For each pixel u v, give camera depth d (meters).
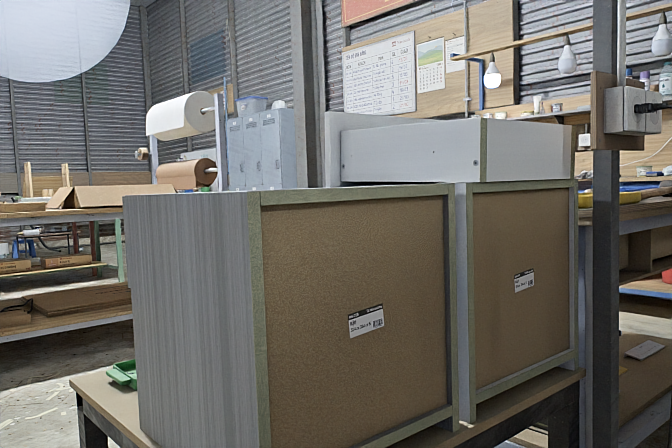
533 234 1.101
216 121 3.382
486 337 1.008
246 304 0.676
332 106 6.524
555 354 1.176
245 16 7.785
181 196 0.790
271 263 0.696
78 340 3.335
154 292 0.893
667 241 1.861
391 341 0.844
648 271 1.635
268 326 0.696
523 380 1.073
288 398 0.721
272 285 0.698
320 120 6.527
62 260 5.346
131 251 0.956
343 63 6.138
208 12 8.560
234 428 0.724
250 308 0.670
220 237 0.713
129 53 10.101
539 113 4.387
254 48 7.670
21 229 8.997
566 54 3.802
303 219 0.726
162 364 0.890
